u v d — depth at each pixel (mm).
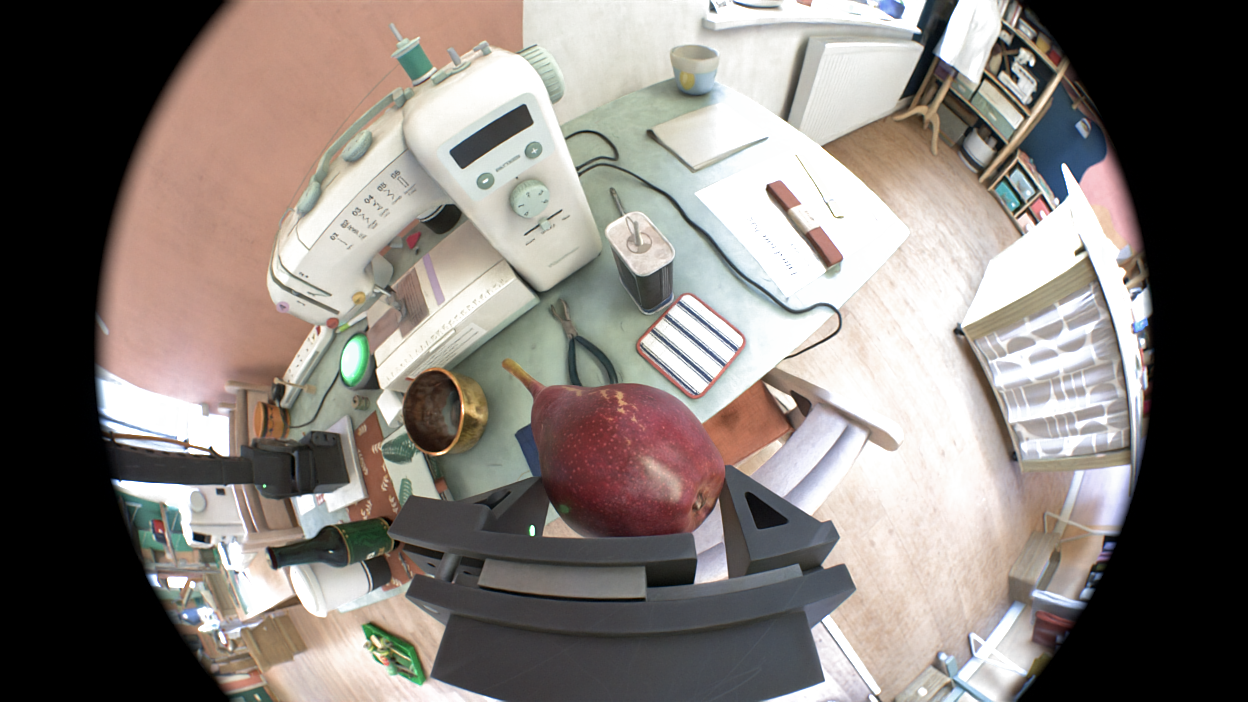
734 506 95
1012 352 612
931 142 1248
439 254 357
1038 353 457
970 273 987
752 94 790
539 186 231
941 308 984
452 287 338
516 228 273
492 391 389
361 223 186
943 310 980
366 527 296
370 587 275
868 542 808
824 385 1008
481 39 329
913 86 1143
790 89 831
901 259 1078
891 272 1071
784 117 980
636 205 435
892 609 673
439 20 252
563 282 416
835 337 1046
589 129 504
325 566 223
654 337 373
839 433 343
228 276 268
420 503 74
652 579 62
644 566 59
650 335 375
